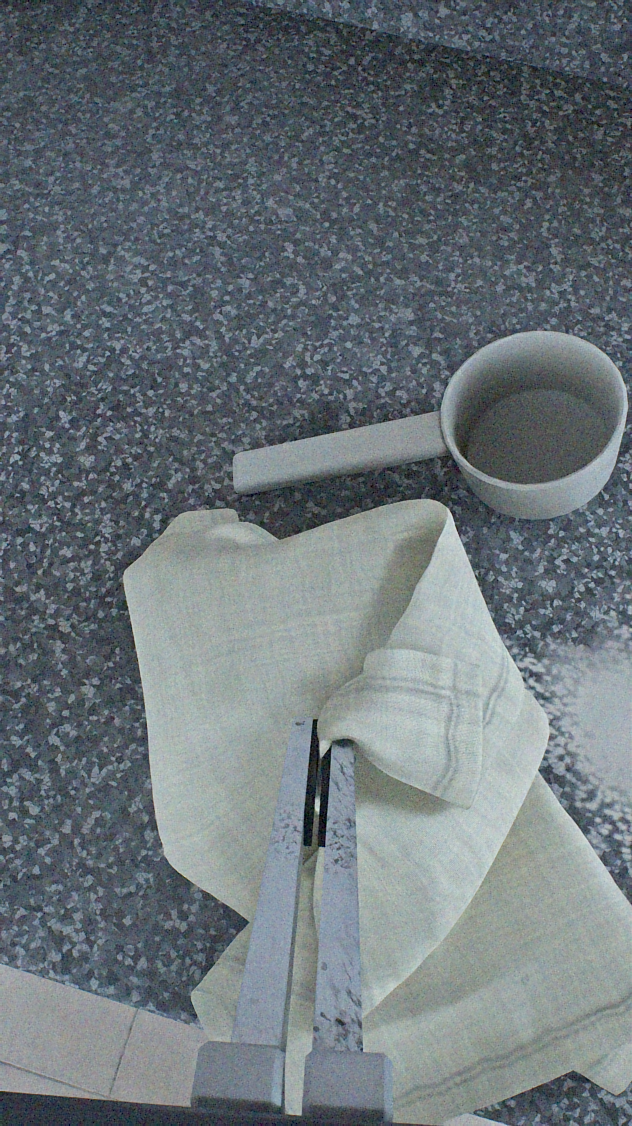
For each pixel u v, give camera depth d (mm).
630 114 399
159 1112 141
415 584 262
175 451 338
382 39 413
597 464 289
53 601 317
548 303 363
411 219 377
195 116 395
